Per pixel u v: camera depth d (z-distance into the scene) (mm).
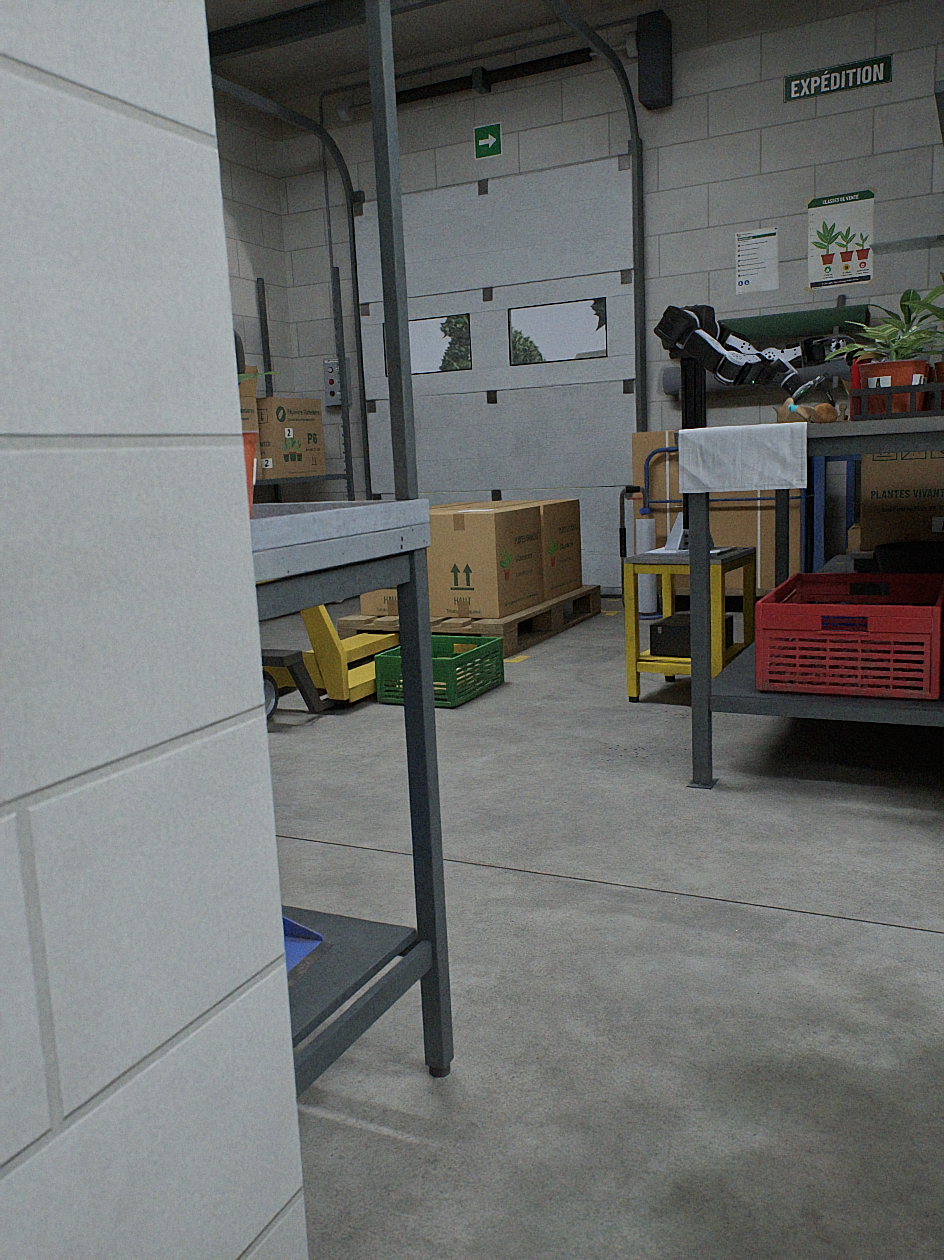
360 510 1157
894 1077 1359
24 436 614
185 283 732
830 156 5001
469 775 2707
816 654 2440
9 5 599
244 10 5139
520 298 5700
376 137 1222
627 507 5630
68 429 642
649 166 5374
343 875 2097
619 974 1651
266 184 6241
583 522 5755
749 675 2711
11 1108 621
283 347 6429
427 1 4849
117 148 673
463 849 2202
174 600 730
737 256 5256
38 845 631
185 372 734
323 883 2062
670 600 3613
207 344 754
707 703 2494
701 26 5158
